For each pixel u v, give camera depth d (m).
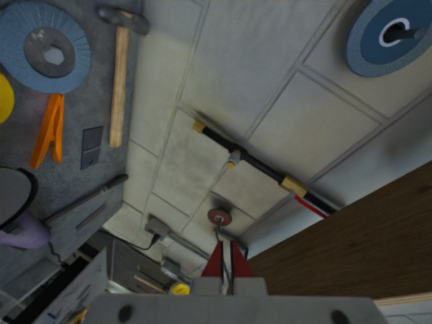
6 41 0.189
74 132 0.345
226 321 0.071
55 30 0.223
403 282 0.209
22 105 0.242
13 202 0.221
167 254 0.974
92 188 0.515
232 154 0.362
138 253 1.095
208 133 0.388
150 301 0.079
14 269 0.414
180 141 0.479
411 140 0.298
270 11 0.270
